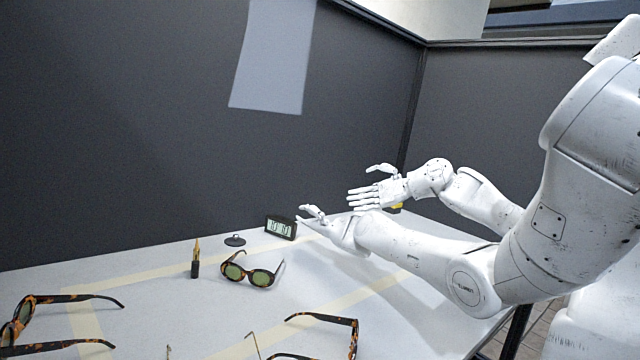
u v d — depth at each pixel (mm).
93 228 802
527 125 1274
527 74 1264
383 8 1373
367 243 693
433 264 517
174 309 674
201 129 920
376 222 698
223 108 948
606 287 433
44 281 697
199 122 911
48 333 564
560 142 290
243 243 1007
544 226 328
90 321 606
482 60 1376
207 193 988
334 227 840
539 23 3684
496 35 4202
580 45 1136
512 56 1296
